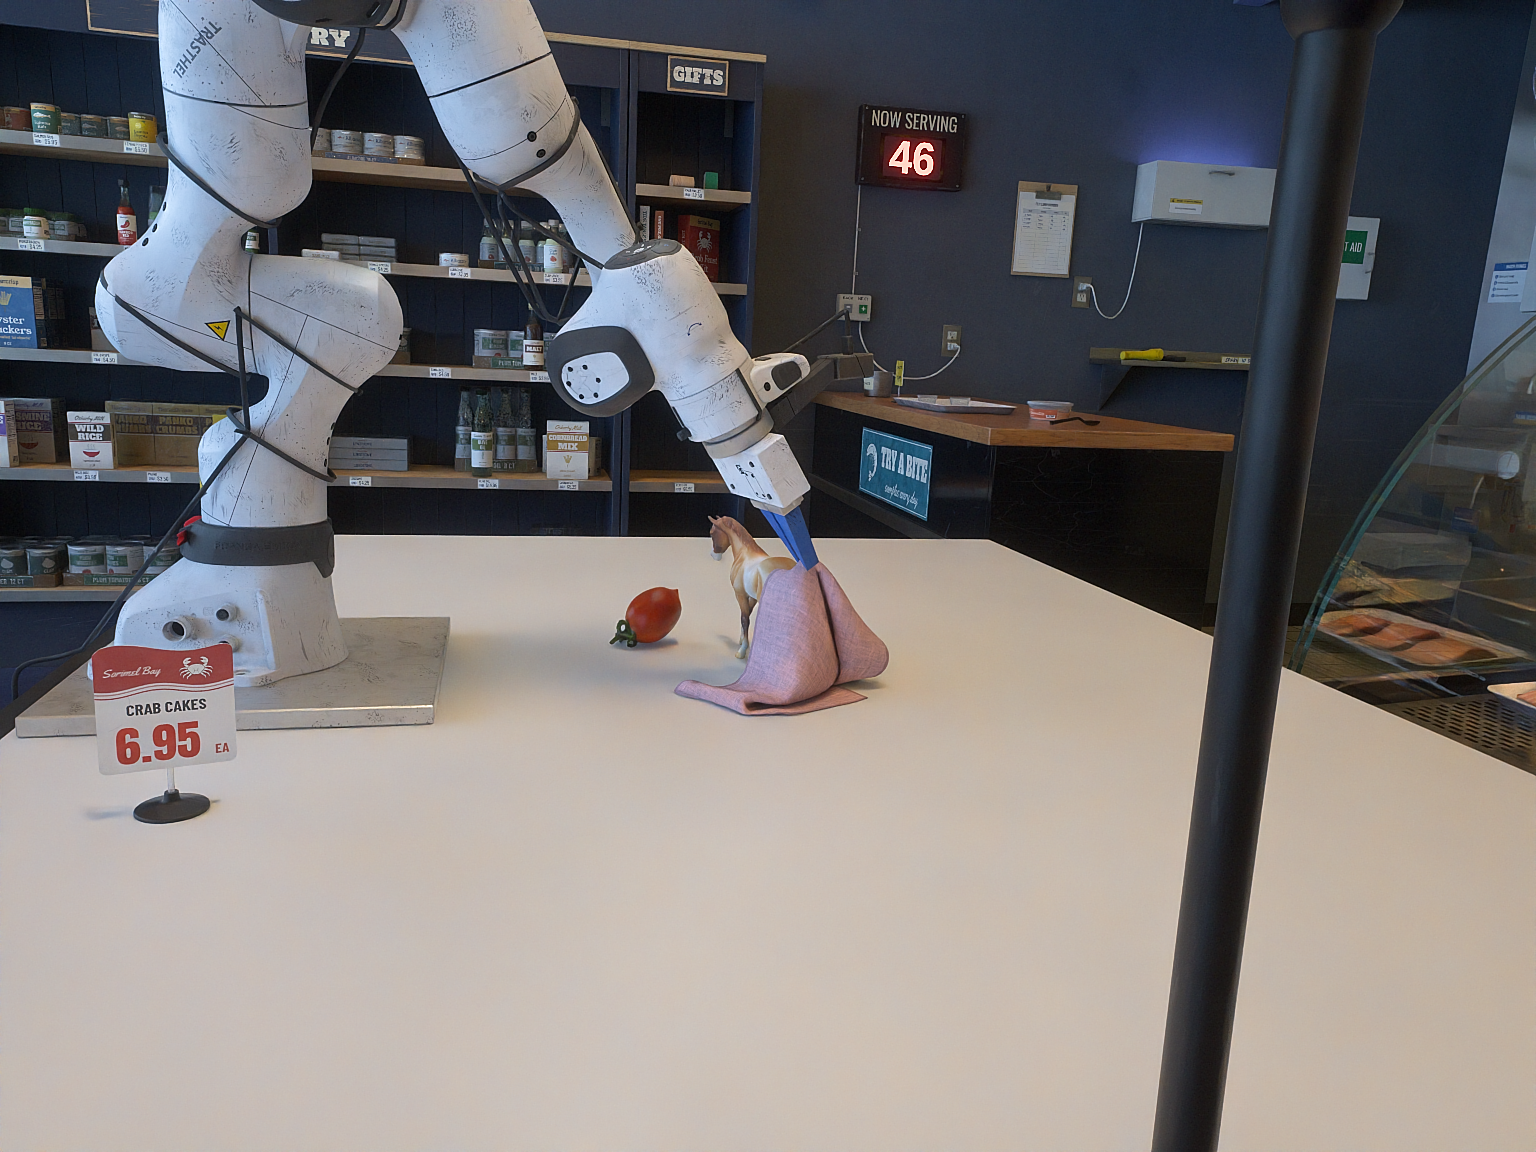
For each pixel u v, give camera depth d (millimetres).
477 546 1844
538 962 641
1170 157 4210
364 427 3801
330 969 626
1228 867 318
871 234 4036
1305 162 283
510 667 1194
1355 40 276
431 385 3818
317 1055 554
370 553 1748
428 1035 572
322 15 854
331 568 1117
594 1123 514
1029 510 2619
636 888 731
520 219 3770
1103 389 4311
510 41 906
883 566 1836
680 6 3754
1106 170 4169
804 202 3965
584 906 705
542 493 3967
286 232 3434
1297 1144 525
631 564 1758
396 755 937
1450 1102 562
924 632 1422
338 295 1035
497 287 3798
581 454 3656
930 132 3951
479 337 3618
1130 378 4356
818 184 3962
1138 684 1240
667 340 1000
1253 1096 557
